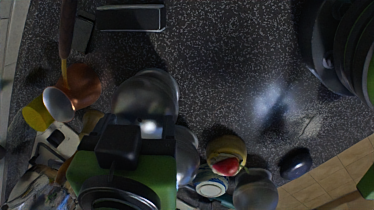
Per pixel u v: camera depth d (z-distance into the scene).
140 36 0.276
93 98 0.318
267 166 0.395
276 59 0.271
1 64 0.239
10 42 0.227
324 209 1.948
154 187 0.138
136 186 0.129
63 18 0.166
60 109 0.294
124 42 0.283
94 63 0.308
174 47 0.280
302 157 0.345
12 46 0.236
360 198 1.673
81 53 0.300
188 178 0.302
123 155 0.134
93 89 0.309
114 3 0.251
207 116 0.341
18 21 0.215
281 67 0.276
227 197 0.452
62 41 0.187
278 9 0.232
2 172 0.520
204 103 0.327
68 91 0.265
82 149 0.160
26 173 0.404
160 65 0.298
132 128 0.157
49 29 0.272
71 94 0.268
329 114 0.308
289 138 0.346
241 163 0.333
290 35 0.248
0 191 0.627
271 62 0.274
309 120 0.319
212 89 0.311
